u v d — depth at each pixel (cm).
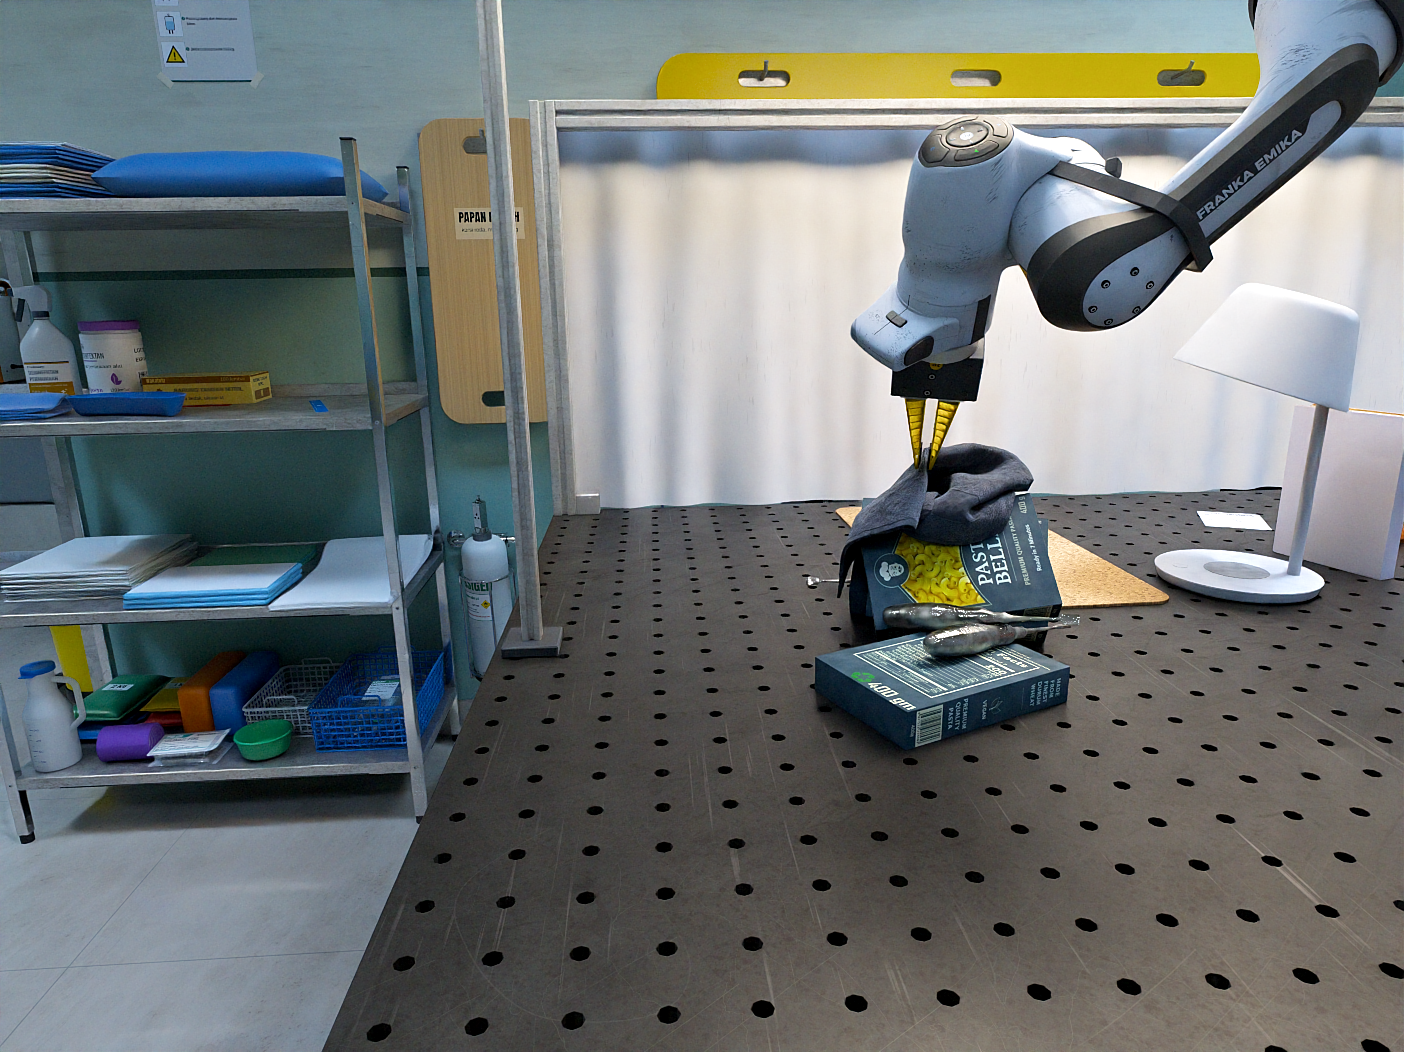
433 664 243.3
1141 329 159.3
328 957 164.8
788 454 161.9
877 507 98.5
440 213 209.4
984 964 50.9
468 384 218.9
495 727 79.8
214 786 223.5
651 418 159.0
